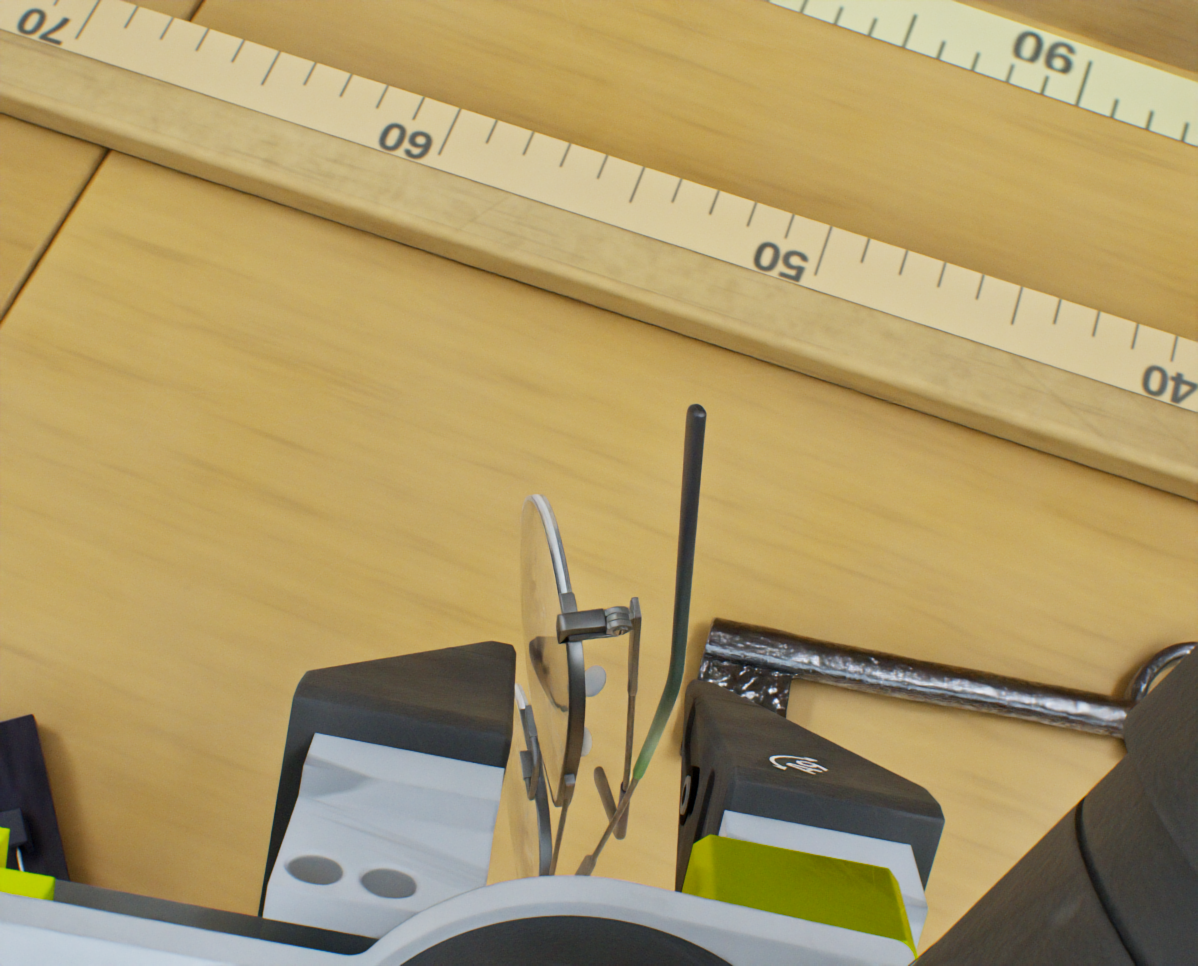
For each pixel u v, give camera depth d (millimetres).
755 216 474
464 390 459
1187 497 457
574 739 250
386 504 443
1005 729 428
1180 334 482
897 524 451
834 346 458
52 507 437
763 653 423
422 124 480
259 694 419
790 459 457
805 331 460
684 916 185
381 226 471
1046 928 93
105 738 412
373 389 457
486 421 456
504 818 410
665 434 458
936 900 409
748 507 450
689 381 465
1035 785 423
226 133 475
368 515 442
